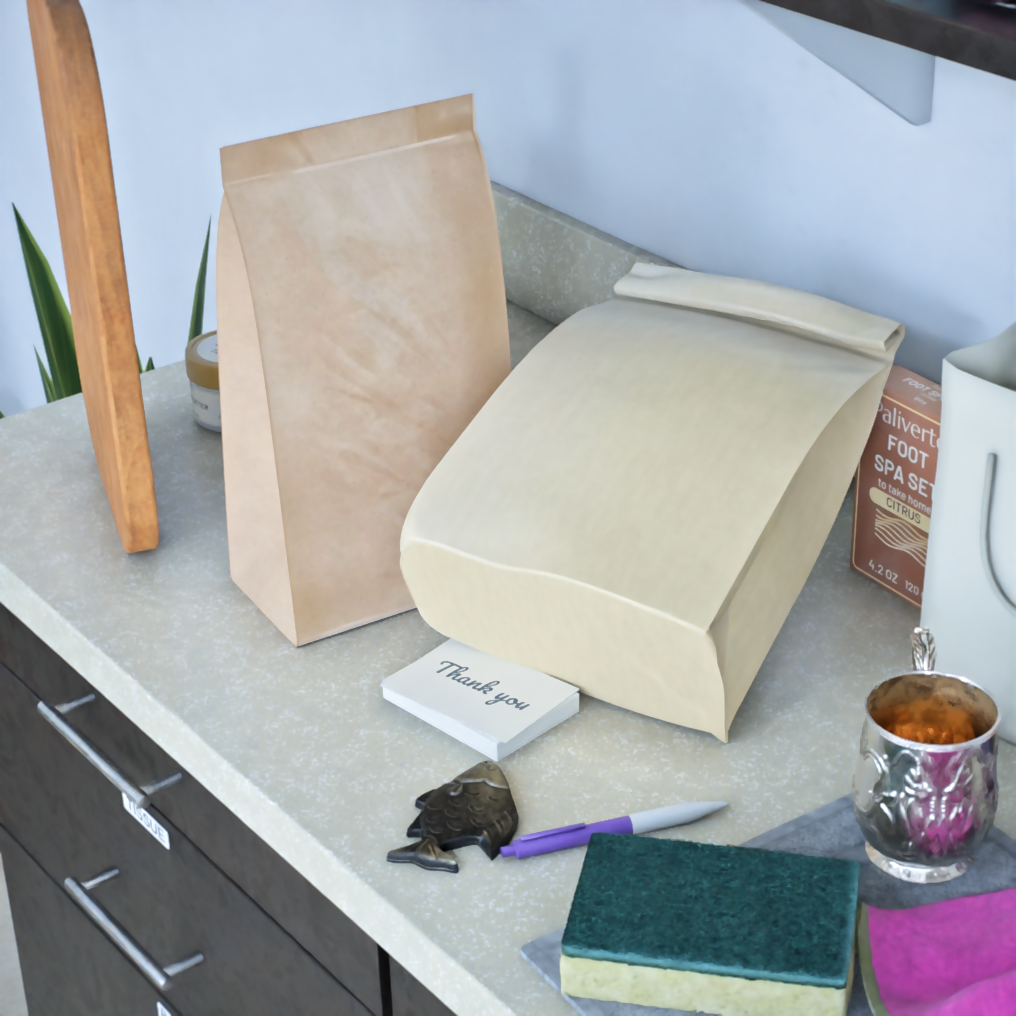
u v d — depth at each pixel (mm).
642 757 1381
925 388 1484
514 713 1400
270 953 1533
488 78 1936
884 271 1616
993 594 1351
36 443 1770
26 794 1855
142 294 2646
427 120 1440
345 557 1490
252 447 1508
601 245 1851
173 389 1850
